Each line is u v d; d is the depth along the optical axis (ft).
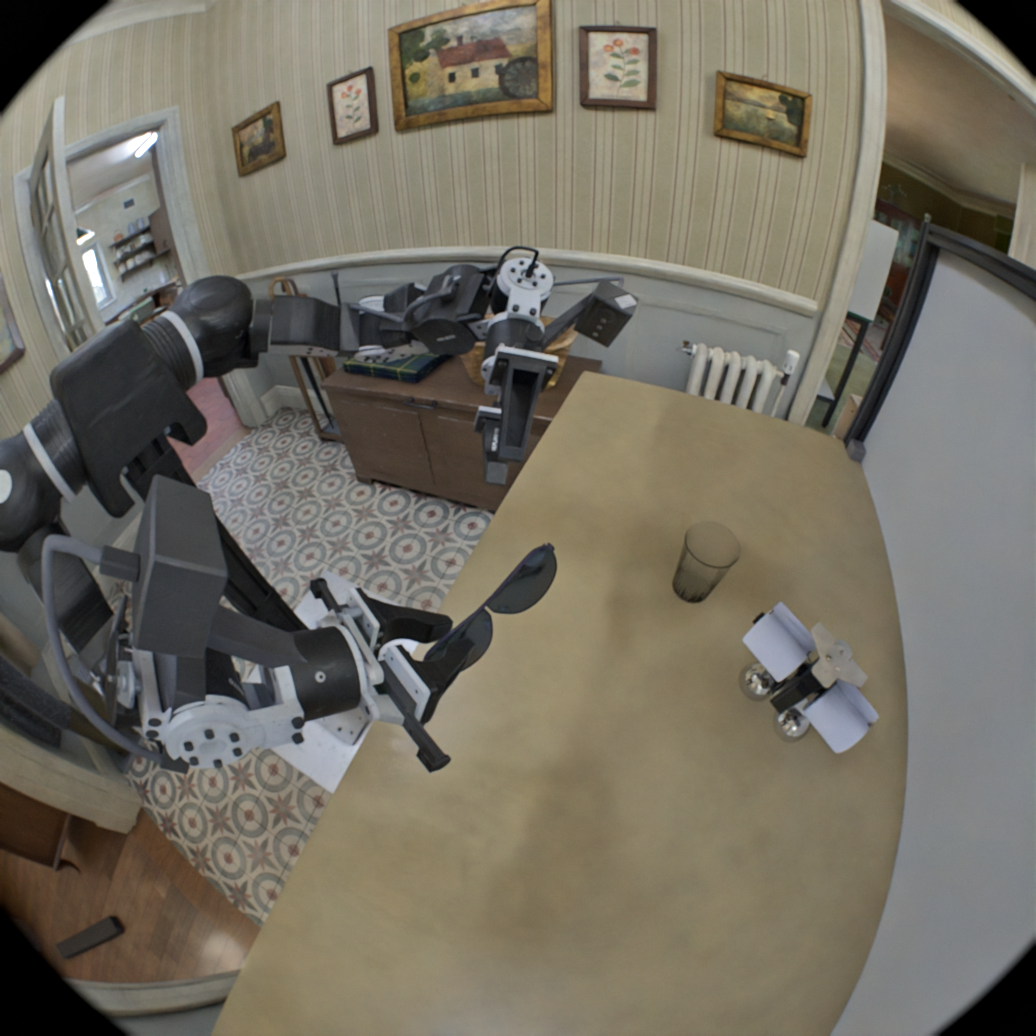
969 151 3.508
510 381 0.949
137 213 10.155
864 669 1.471
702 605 1.799
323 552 5.215
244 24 1.630
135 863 1.812
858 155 2.022
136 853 1.921
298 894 0.891
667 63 2.132
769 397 4.508
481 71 2.623
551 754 1.373
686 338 4.428
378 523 5.572
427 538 5.381
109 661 0.517
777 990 0.525
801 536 2.060
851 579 1.834
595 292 1.219
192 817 2.560
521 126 3.128
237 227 4.898
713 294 3.914
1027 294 0.586
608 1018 0.586
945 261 1.266
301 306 1.290
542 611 1.809
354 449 5.628
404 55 2.495
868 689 1.398
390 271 5.011
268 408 7.650
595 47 2.163
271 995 0.484
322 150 3.690
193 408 1.063
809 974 0.533
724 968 0.679
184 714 0.413
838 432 6.378
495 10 1.925
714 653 1.629
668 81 2.299
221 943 1.538
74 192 4.760
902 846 0.804
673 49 1.975
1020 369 0.790
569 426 2.757
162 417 0.948
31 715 1.436
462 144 3.429
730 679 1.538
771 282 3.527
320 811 2.962
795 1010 0.404
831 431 7.160
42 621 3.029
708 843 1.077
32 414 2.595
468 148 3.457
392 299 1.396
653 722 1.441
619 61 2.239
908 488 1.811
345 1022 0.483
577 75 2.509
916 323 1.727
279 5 1.504
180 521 0.393
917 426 1.763
